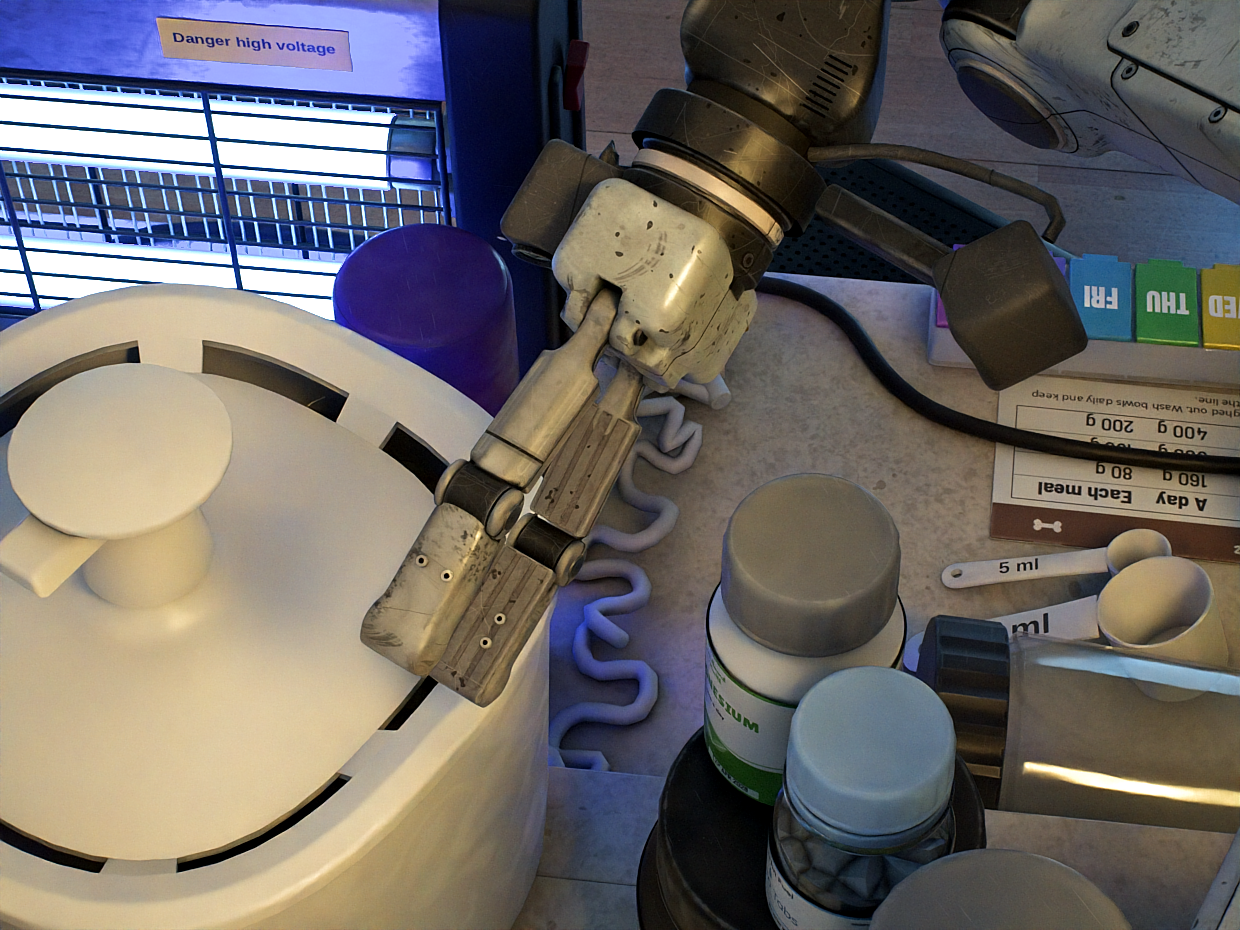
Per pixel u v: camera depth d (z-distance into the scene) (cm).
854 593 59.0
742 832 64.8
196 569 64.4
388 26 77.8
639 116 231.5
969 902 53.3
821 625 59.3
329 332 71.2
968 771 65.9
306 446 69.6
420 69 79.0
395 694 64.6
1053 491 98.3
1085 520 97.4
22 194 93.9
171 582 64.0
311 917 62.0
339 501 68.2
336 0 77.4
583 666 92.6
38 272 88.9
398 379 70.1
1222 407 100.9
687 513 98.0
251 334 71.6
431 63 78.7
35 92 86.3
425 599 55.2
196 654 64.5
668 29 239.1
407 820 62.9
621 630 92.9
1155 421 100.5
